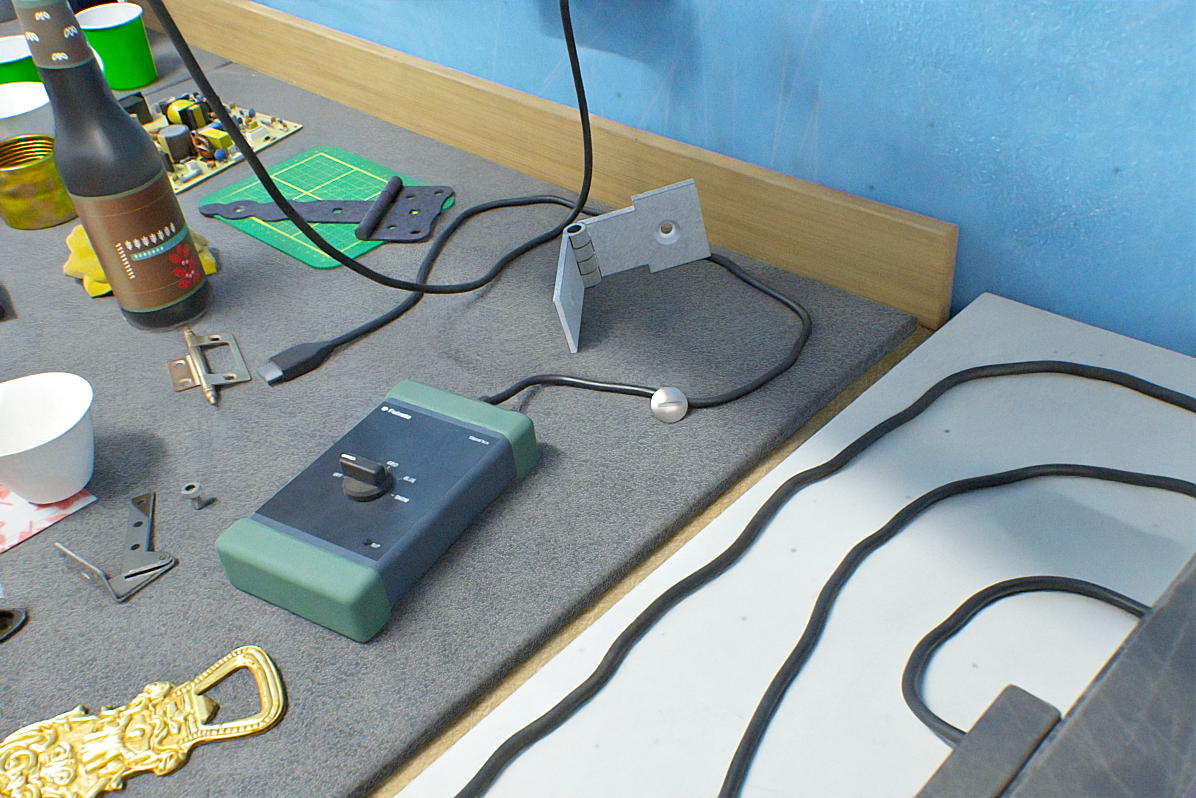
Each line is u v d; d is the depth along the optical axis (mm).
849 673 507
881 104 720
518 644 564
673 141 839
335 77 1093
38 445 634
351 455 607
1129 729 272
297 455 695
